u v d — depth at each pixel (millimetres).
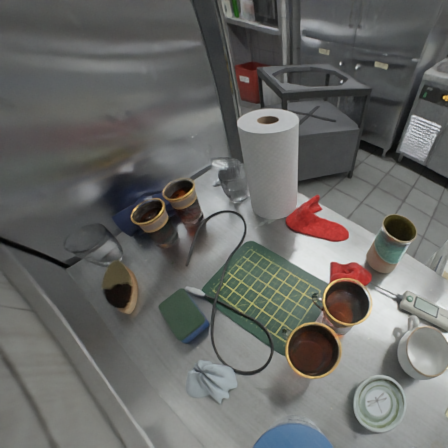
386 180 2048
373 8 1406
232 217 559
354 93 1323
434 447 311
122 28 362
